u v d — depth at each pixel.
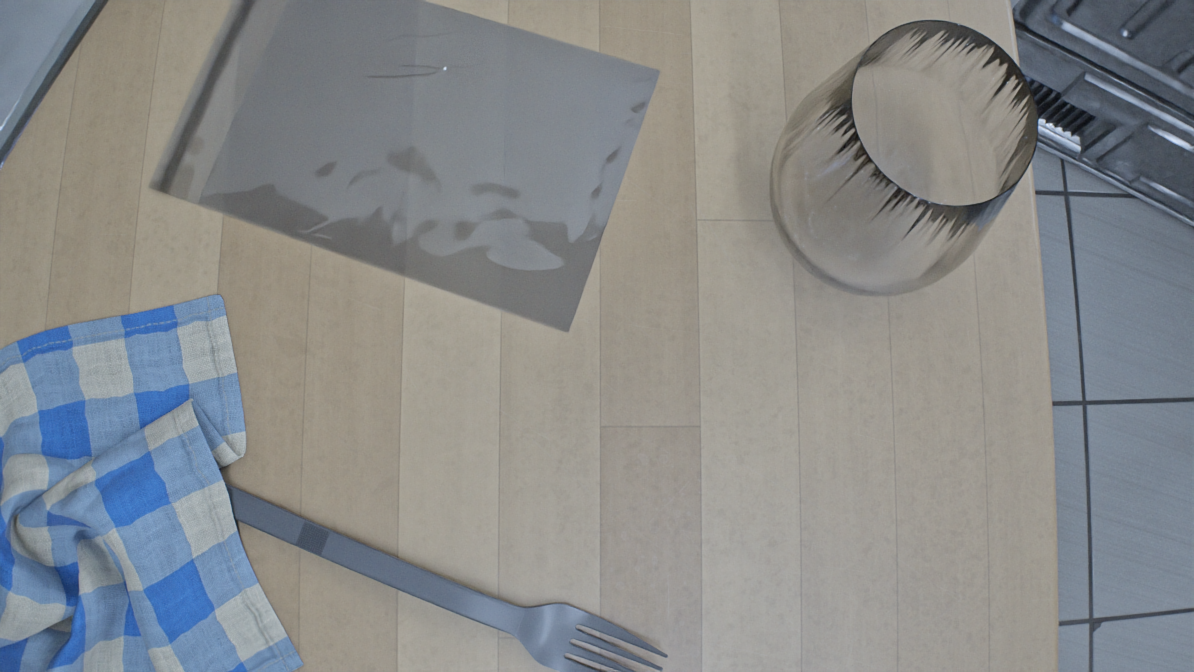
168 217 0.459
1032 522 0.437
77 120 0.468
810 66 0.477
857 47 0.480
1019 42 1.219
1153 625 1.312
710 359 0.450
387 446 0.441
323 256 0.457
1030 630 0.428
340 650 0.424
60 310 0.450
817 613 0.429
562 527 0.435
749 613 0.429
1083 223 1.424
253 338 0.449
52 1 0.475
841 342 0.452
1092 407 1.372
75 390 0.441
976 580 0.432
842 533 0.436
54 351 0.445
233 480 0.437
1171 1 0.997
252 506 0.429
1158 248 1.419
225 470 0.438
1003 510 0.438
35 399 0.441
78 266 0.454
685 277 0.457
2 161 0.463
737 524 0.436
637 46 0.478
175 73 0.473
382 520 0.435
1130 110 1.212
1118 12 1.058
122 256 0.456
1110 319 1.397
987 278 0.459
